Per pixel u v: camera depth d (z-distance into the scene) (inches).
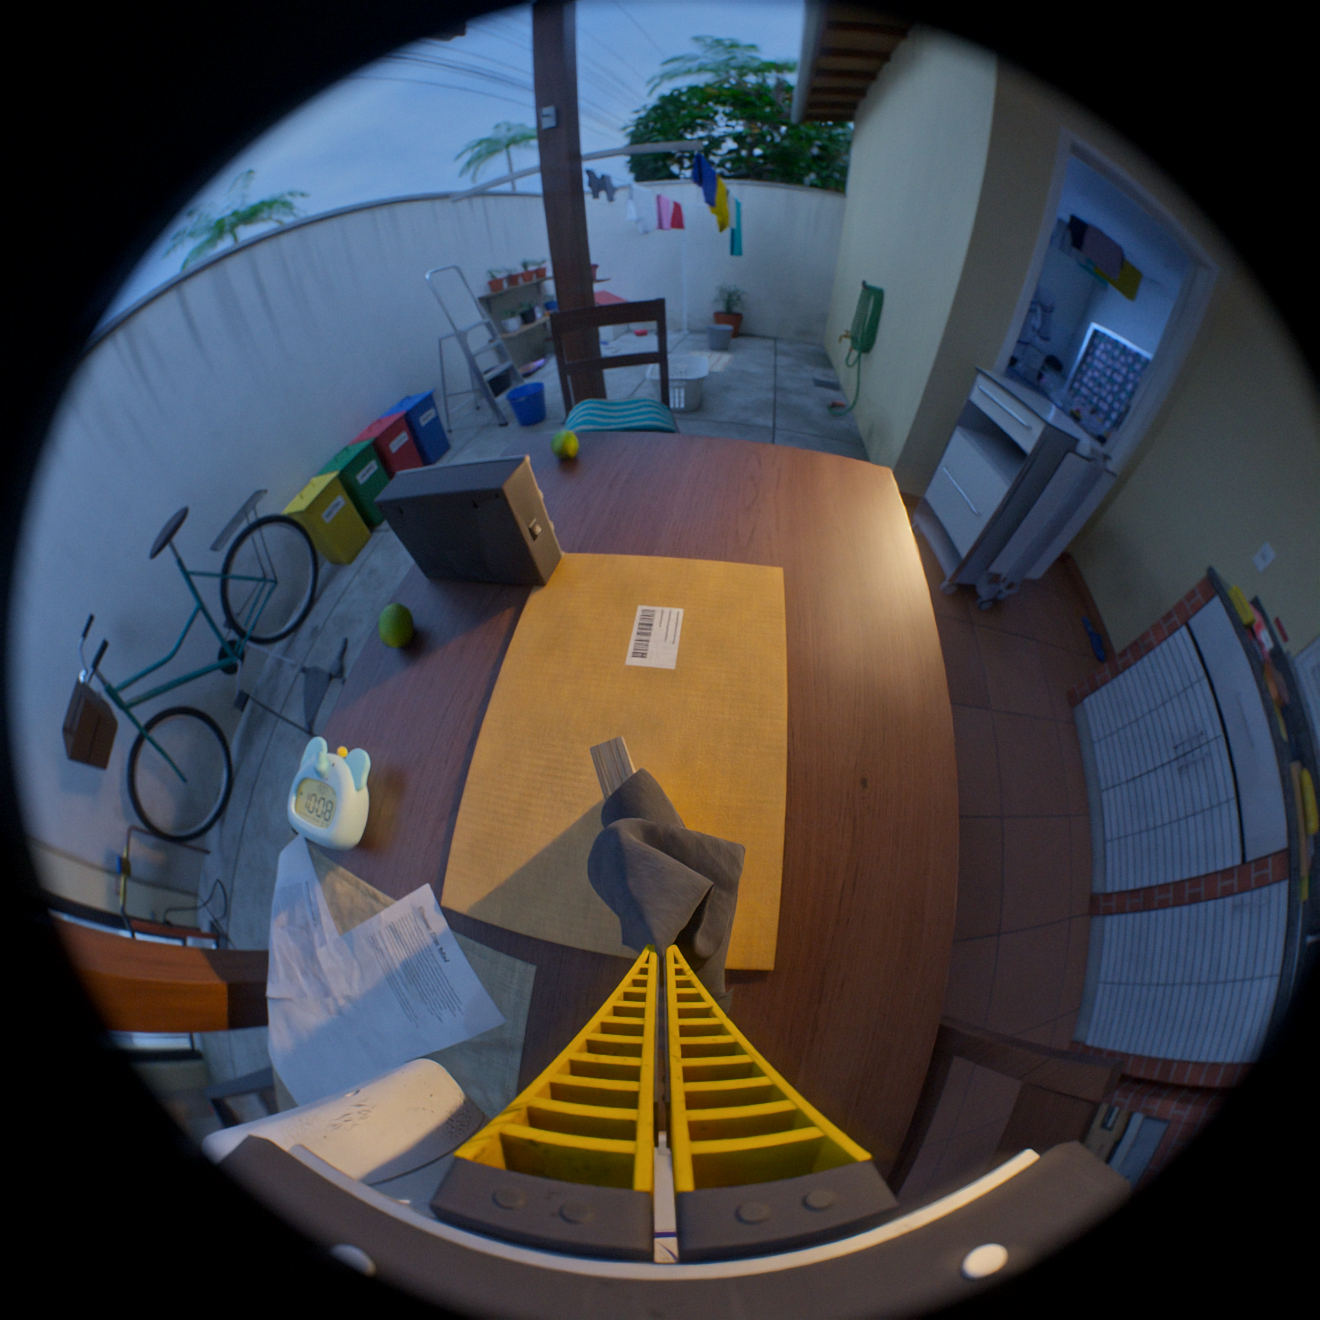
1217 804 13.13
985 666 49.27
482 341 87.47
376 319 46.56
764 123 46.68
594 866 7.57
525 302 96.97
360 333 44.77
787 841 11.87
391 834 11.33
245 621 42.29
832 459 23.15
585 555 17.89
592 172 30.69
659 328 40.08
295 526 45.02
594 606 16.34
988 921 31.69
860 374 81.16
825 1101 6.93
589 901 10.70
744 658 15.10
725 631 15.72
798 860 11.54
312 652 50.08
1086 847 34.02
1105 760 35.18
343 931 8.93
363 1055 6.13
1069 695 45.83
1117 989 16.68
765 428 81.39
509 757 13.01
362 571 59.59
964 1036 8.25
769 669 14.87
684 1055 2.46
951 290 30.07
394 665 15.03
